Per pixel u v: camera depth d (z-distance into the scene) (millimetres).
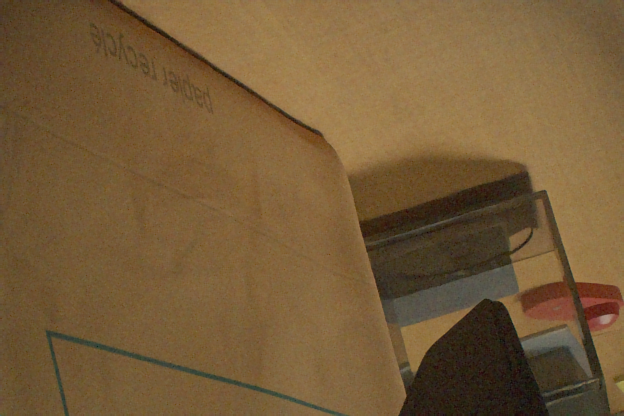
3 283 308
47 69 356
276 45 451
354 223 512
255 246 430
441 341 194
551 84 525
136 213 371
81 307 332
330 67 473
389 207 600
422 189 590
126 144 380
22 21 352
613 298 778
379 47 468
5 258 312
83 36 377
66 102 359
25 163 331
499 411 178
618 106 558
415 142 545
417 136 540
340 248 496
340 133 522
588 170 614
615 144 594
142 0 409
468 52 486
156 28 425
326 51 462
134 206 372
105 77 382
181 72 423
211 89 439
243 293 411
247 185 442
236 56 452
